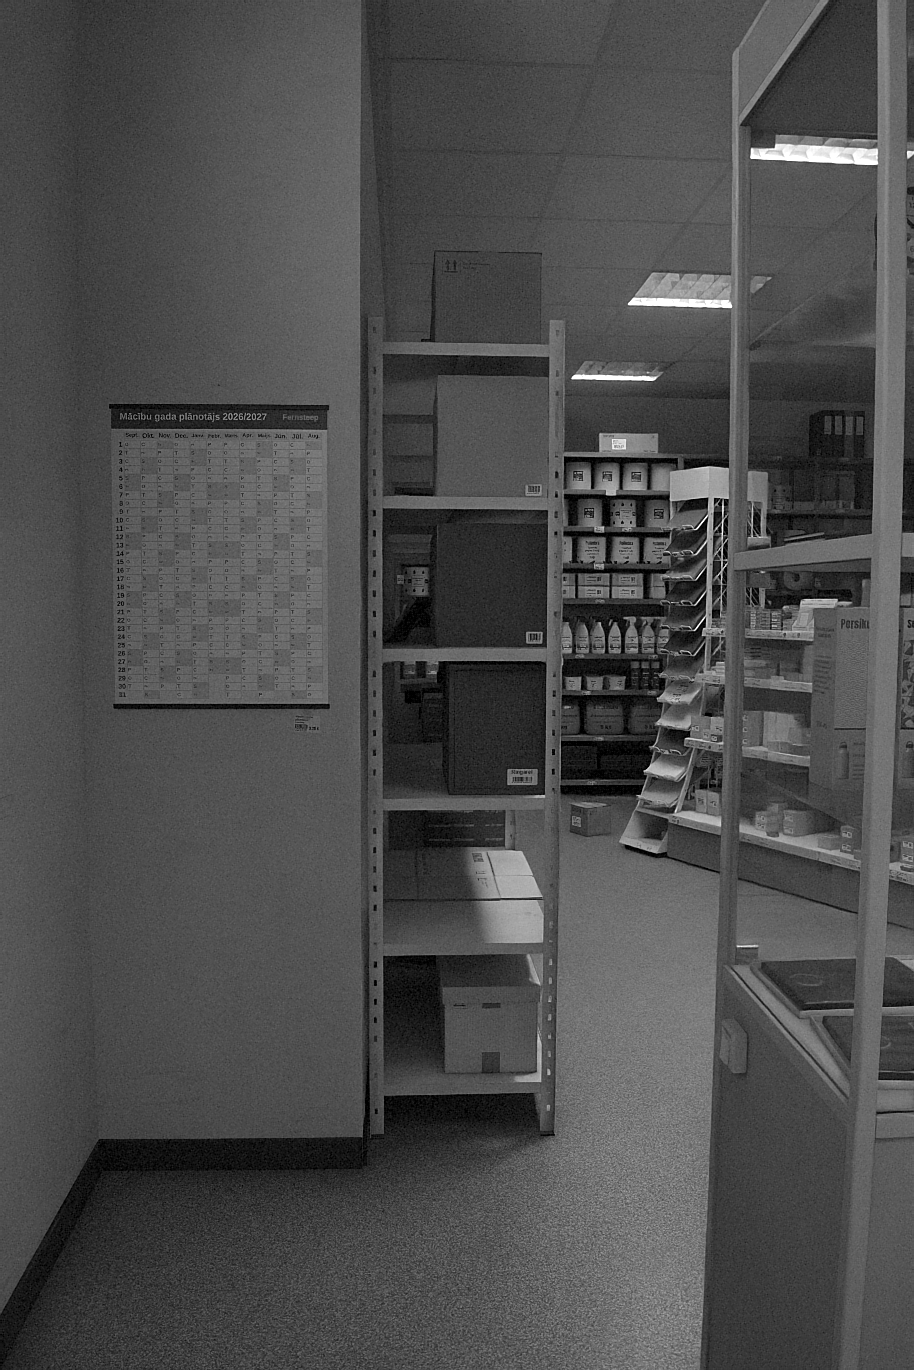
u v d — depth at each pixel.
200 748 2.418
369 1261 2.139
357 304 2.362
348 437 2.383
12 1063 1.930
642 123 3.234
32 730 2.060
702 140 3.352
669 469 7.289
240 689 2.411
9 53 1.876
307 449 2.378
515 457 2.639
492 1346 1.883
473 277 2.567
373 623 2.566
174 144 2.314
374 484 2.541
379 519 2.548
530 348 2.539
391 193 3.824
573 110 3.155
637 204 3.918
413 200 3.898
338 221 2.346
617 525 7.307
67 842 2.275
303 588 2.401
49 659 2.161
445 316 2.572
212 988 2.462
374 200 3.467
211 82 2.307
